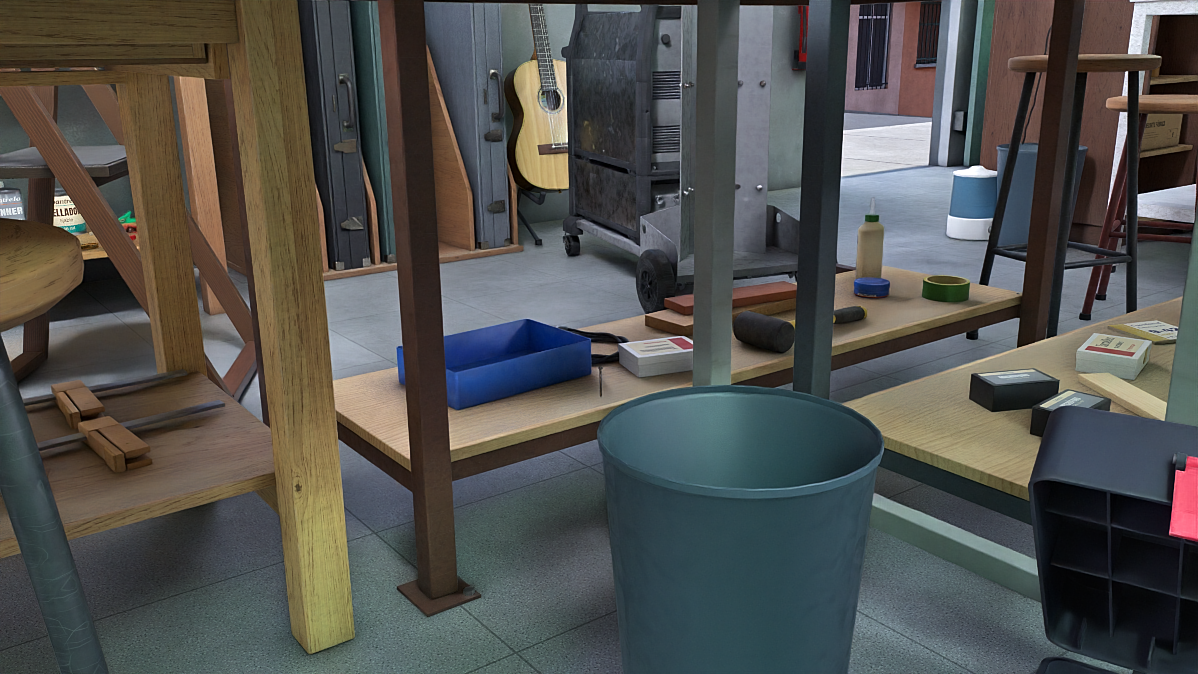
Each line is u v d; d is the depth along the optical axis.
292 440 1.178
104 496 1.179
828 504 0.914
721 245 1.393
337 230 3.214
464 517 1.605
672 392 1.140
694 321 1.442
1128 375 1.624
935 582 1.400
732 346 1.824
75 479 1.226
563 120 3.856
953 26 5.553
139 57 1.066
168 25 1.023
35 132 1.876
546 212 4.189
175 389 1.538
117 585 1.424
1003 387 1.485
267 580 1.428
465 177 3.486
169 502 1.170
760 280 3.140
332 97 3.110
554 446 1.489
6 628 1.326
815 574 0.934
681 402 1.143
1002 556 1.120
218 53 1.099
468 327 2.667
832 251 1.457
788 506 0.897
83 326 2.723
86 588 1.418
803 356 1.498
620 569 1.010
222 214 3.371
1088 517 0.747
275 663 1.239
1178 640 0.840
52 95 2.247
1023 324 2.147
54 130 1.879
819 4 1.364
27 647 1.284
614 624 1.308
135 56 1.063
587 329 1.943
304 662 1.239
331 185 3.172
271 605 1.365
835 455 1.095
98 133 3.149
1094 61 2.132
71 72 1.424
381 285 3.139
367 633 1.297
